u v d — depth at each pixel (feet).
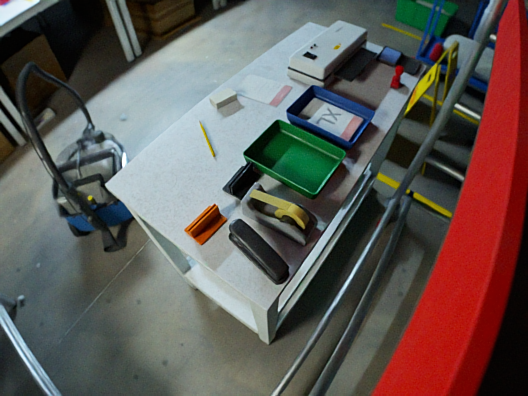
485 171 0.847
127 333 4.271
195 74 7.639
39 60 6.803
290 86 2.865
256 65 3.091
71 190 3.773
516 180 0.606
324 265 4.797
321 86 2.774
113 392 3.782
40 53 6.726
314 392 1.853
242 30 8.894
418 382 0.509
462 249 0.721
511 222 0.548
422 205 4.288
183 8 8.814
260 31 8.816
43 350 4.058
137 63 8.162
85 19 10.629
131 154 6.201
